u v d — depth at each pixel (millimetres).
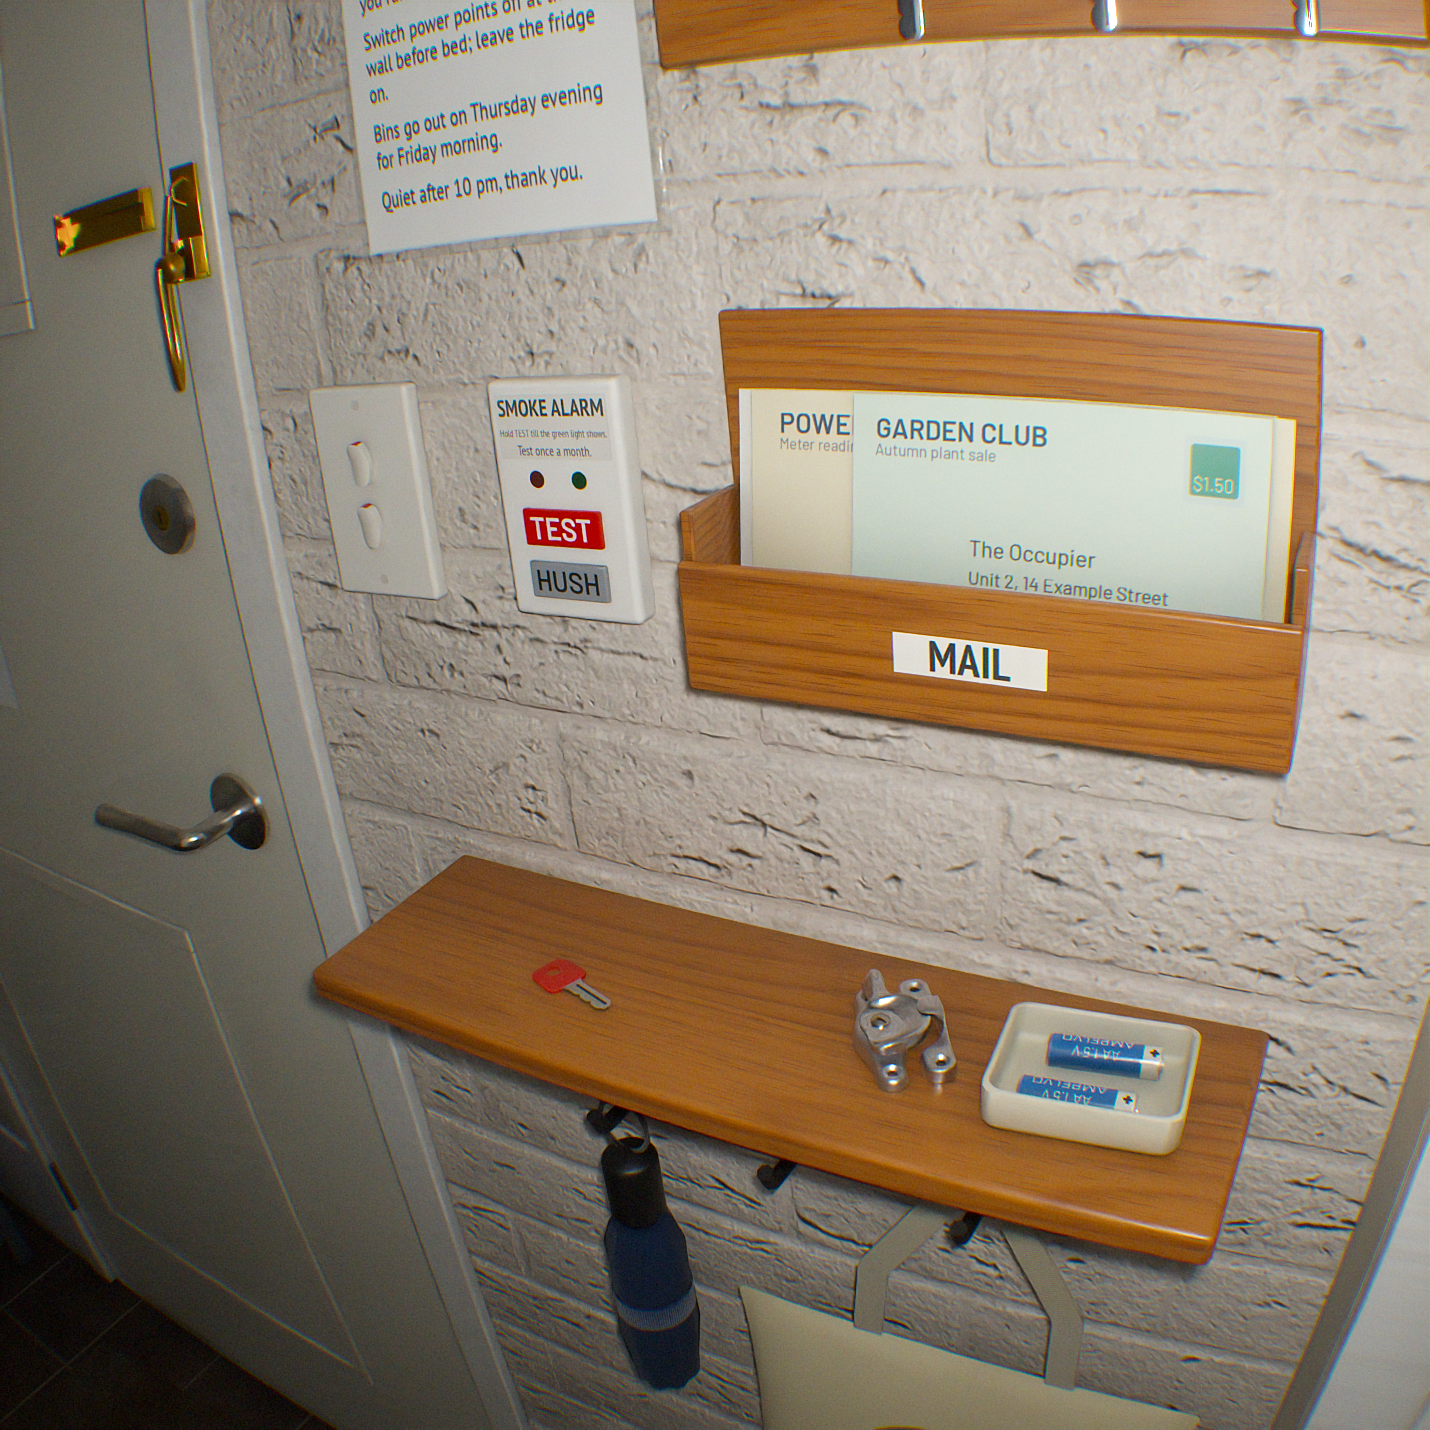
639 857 657
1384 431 387
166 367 704
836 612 469
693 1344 753
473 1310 972
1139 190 397
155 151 636
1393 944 458
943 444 462
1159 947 519
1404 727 423
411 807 739
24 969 1251
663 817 637
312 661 732
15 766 1041
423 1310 1065
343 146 564
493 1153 860
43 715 967
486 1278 957
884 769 559
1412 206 347
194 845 808
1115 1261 606
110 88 635
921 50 412
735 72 452
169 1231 1374
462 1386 1109
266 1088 1021
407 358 599
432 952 634
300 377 643
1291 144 360
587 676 624
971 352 451
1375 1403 419
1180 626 400
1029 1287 647
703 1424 896
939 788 548
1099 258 415
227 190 615
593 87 481
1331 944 473
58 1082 1357
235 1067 1029
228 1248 1277
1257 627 386
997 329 441
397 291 585
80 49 635
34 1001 1277
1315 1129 510
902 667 463
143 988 1076
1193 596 426
